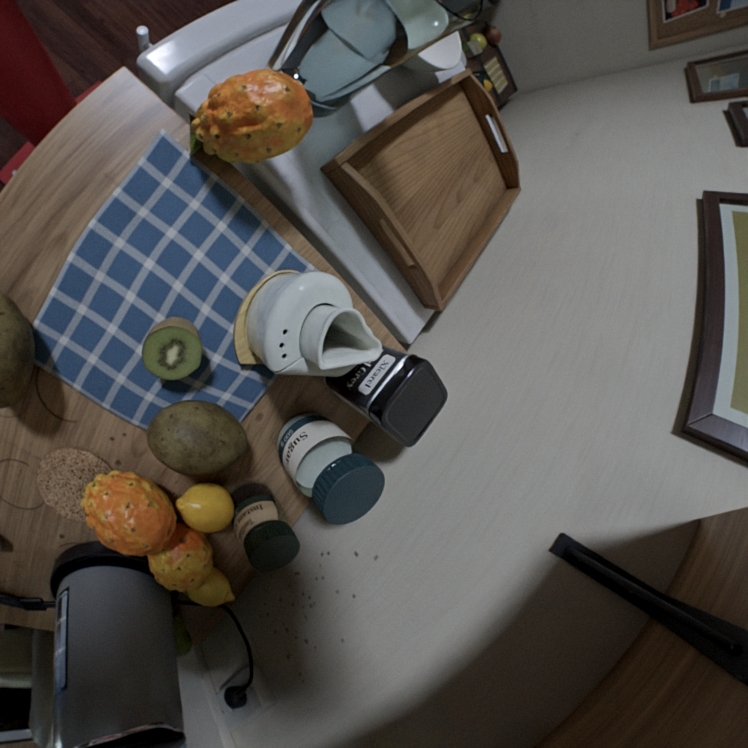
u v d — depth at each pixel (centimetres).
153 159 15.5
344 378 31.3
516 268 40.9
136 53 39.7
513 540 23.6
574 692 11.8
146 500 18.9
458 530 27.7
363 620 27.5
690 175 23.1
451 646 20.7
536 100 77.1
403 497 34.0
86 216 14.2
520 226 45.1
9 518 14.5
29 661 32.2
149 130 14.2
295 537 26.9
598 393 24.9
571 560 18.9
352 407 35.8
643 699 6.1
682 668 5.5
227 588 29.4
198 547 24.5
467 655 19.3
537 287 36.6
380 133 24.9
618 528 17.7
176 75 14.1
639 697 6.5
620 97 43.9
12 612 14.3
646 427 19.8
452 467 32.2
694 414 15.6
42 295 13.9
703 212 20.1
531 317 35.1
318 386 34.1
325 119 23.9
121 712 9.2
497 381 34.1
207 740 22.5
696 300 19.4
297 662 27.9
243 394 28.5
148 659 14.9
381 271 36.1
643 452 19.1
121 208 15.7
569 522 21.1
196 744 22.5
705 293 18.0
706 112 22.3
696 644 5.5
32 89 14.4
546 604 18.2
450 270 42.3
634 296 25.7
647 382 21.4
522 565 21.7
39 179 10.3
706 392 15.3
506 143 35.7
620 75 49.8
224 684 30.6
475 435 32.4
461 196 38.5
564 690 12.4
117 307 18.5
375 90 25.0
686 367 18.6
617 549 16.8
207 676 32.5
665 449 17.6
